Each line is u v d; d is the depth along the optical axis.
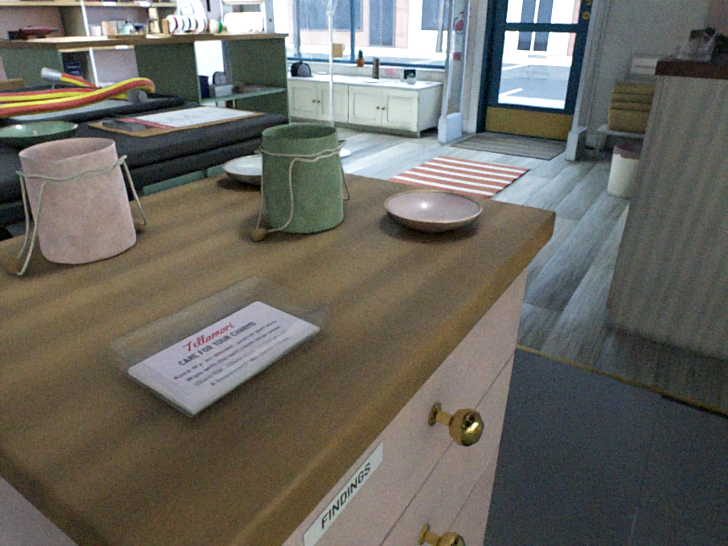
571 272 2.355
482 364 0.466
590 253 2.546
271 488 0.206
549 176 3.775
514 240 0.437
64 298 0.344
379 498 0.334
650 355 1.776
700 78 1.507
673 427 1.462
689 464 1.338
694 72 1.510
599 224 2.905
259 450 0.225
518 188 3.504
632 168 3.227
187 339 0.291
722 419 1.490
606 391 1.605
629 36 4.147
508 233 0.451
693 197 1.628
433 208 0.492
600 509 1.216
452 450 0.453
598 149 4.281
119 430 0.234
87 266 0.388
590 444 1.404
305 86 5.377
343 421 0.241
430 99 4.951
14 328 0.310
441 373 0.376
